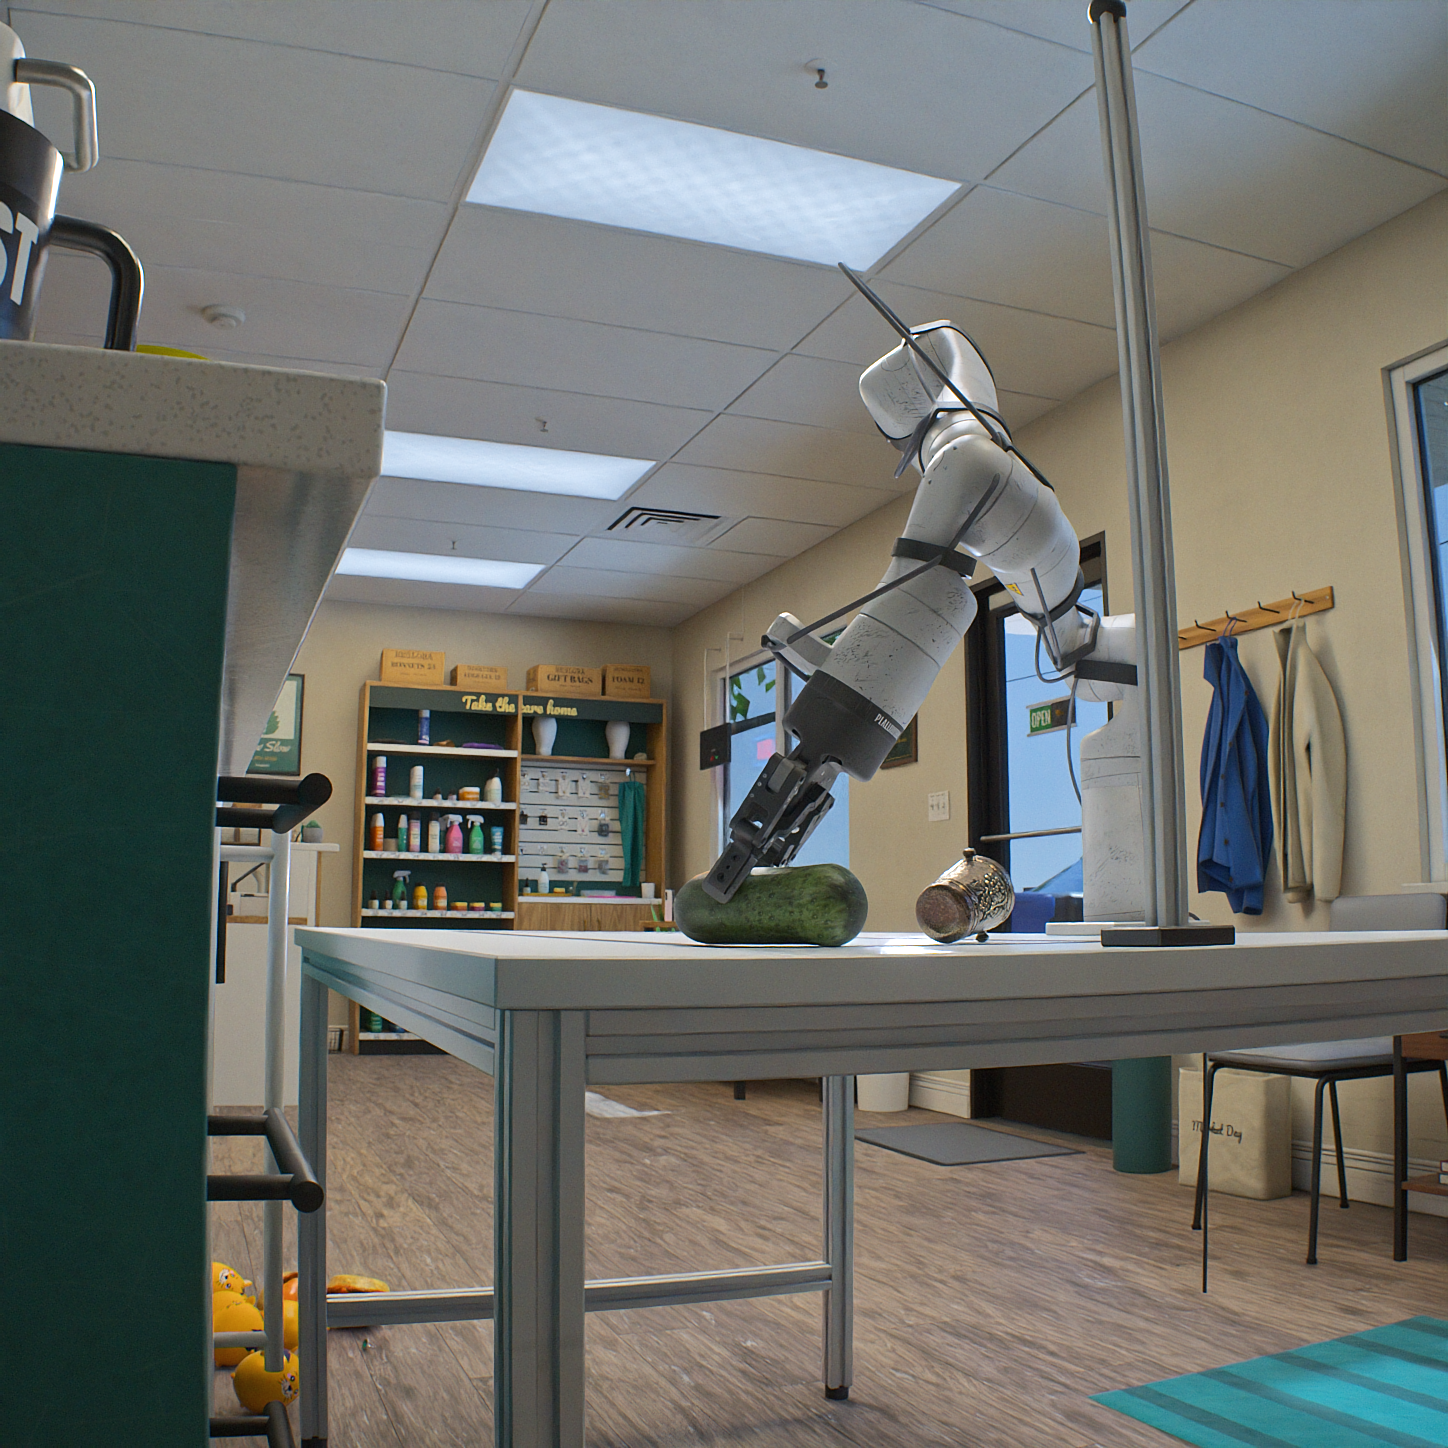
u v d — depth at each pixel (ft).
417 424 17.310
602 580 25.403
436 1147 14.938
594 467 19.056
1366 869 11.700
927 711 19.216
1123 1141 13.395
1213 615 13.837
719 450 18.352
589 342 14.856
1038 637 4.724
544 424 17.160
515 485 19.835
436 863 26.883
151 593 1.186
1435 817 11.147
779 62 9.777
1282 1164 11.778
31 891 1.114
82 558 1.168
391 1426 6.387
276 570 1.618
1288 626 12.358
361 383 1.284
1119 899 4.731
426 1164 13.853
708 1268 9.792
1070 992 2.521
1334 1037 2.778
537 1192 2.160
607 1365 7.496
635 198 11.789
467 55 9.642
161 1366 1.091
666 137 10.812
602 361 15.378
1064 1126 15.942
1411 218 11.486
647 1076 2.249
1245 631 13.346
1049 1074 16.316
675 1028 2.279
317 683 26.622
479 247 12.647
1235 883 12.524
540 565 24.340
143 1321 1.092
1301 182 11.173
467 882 27.051
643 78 9.982
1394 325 11.676
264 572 1.627
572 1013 2.221
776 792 3.150
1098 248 12.556
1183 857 2.777
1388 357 11.739
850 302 13.849
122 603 1.176
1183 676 14.225
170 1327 1.099
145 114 10.182
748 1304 8.822
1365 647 11.884
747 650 25.497
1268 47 9.321
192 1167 1.128
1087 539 15.953
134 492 1.193
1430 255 11.283
